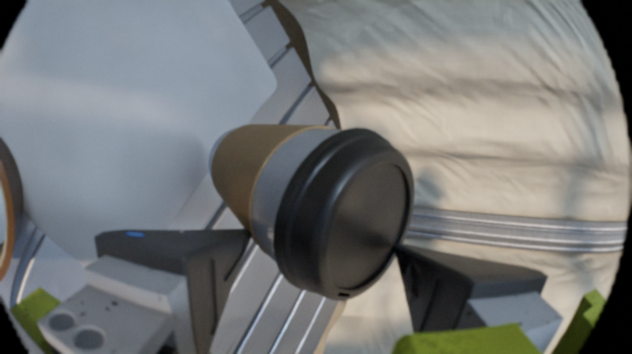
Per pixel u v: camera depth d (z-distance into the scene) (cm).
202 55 22.7
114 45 16.2
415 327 7.2
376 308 44.5
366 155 8.3
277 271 32.8
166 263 5.2
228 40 24.7
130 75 17.7
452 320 5.2
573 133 22.4
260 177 10.0
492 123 29.2
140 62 18.2
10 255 7.8
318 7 30.0
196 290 5.6
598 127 19.1
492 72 23.6
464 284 5.1
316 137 9.6
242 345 28.6
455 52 24.7
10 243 7.9
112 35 15.9
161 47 19.4
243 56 26.3
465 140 32.3
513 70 21.9
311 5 29.9
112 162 17.3
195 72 22.3
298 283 9.2
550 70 19.0
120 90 17.3
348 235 8.9
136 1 16.8
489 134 30.0
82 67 14.5
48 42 11.7
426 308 6.8
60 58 12.9
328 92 38.1
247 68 26.9
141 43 18.0
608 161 19.5
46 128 13.0
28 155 11.9
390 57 29.3
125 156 18.2
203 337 6.0
